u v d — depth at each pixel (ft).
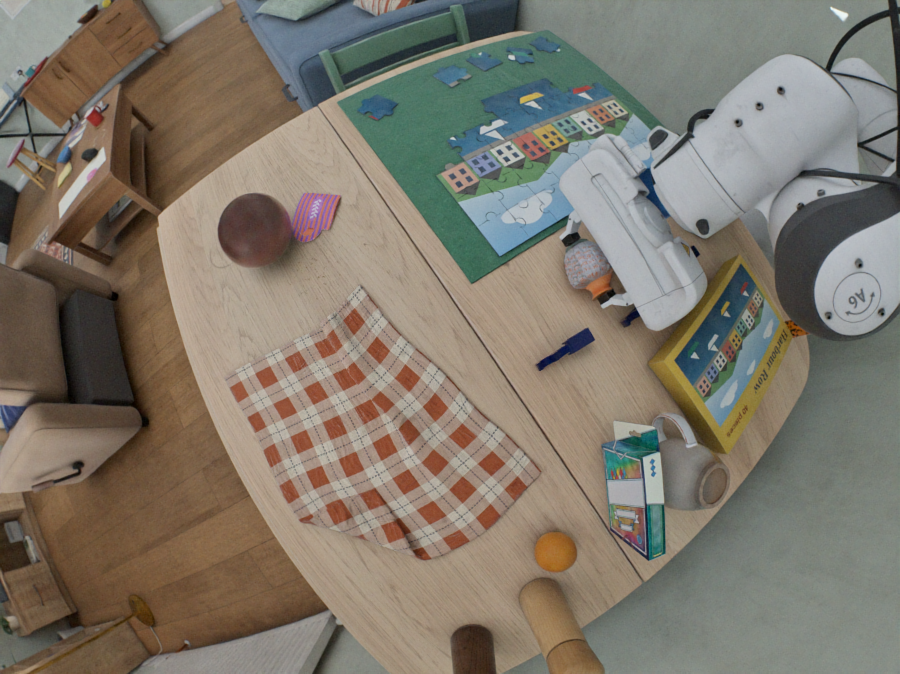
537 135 1.483
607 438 1.176
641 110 1.582
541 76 1.616
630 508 0.932
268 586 2.973
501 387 1.229
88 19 2.918
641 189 0.913
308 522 1.029
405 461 1.153
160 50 5.243
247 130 4.545
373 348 1.248
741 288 1.179
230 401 1.195
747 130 0.495
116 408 2.807
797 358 1.248
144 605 2.588
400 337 1.258
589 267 1.158
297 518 1.059
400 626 0.986
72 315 2.757
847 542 0.552
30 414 1.524
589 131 1.504
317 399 1.201
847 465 0.840
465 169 1.423
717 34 1.535
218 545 3.067
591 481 1.136
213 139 4.531
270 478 1.127
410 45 2.047
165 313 3.786
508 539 1.090
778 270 0.473
